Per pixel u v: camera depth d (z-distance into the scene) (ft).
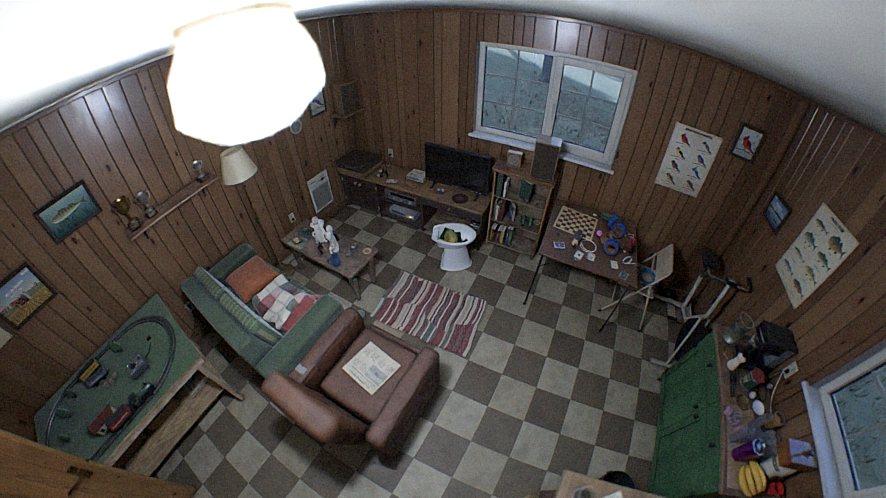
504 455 5.707
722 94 5.025
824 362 2.432
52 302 3.262
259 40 1.044
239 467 4.976
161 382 4.161
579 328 8.297
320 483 5.048
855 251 2.324
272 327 6.439
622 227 7.606
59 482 1.593
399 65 9.088
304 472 5.193
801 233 3.813
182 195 5.852
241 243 8.464
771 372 3.633
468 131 9.537
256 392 6.578
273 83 1.154
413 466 5.541
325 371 5.870
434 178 10.572
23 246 2.607
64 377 3.452
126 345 4.618
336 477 5.206
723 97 5.035
